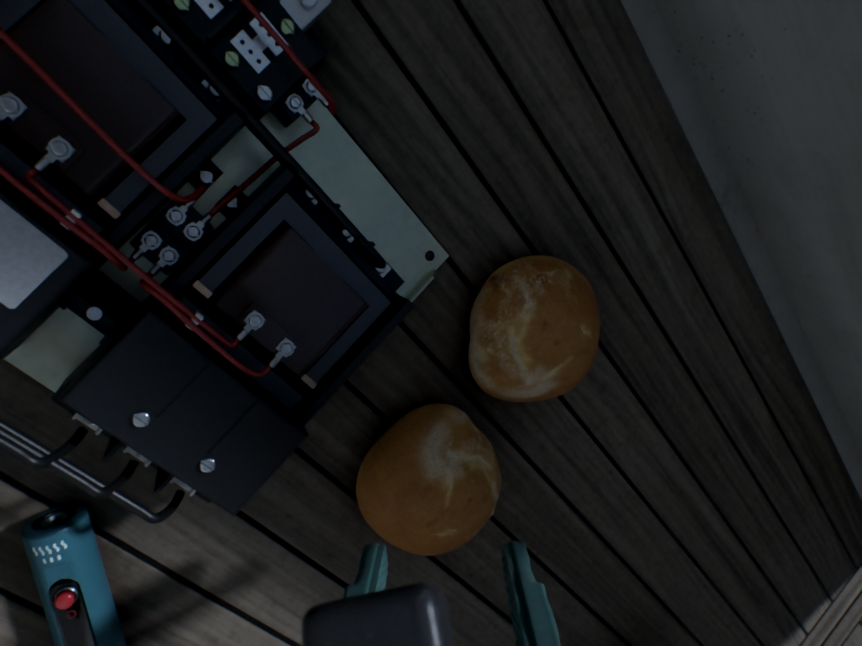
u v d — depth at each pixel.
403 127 0.314
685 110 0.400
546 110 0.348
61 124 0.203
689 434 0.475
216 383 0.233
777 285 0.485
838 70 0.315
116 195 0.222
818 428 0.552
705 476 0.497
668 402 0.455
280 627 0.356
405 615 0.085
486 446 0.342
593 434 0.430
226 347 0.253
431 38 0.309
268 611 0.349
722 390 0.479
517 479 0.408
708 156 0.419
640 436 0.451
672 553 0.503
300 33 0.247
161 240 0.244
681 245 0.422
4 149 0.205
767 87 0.355
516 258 0.364
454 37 0.314
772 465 0.534
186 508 0.313
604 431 0.433
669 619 0.524
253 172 0.285
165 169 0.227
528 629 0.197
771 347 0.492
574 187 0.371
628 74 0.366
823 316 0.481
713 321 0.454
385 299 0.279
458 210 0.339
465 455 0.322
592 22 0.346
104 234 0.247
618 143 0.375
